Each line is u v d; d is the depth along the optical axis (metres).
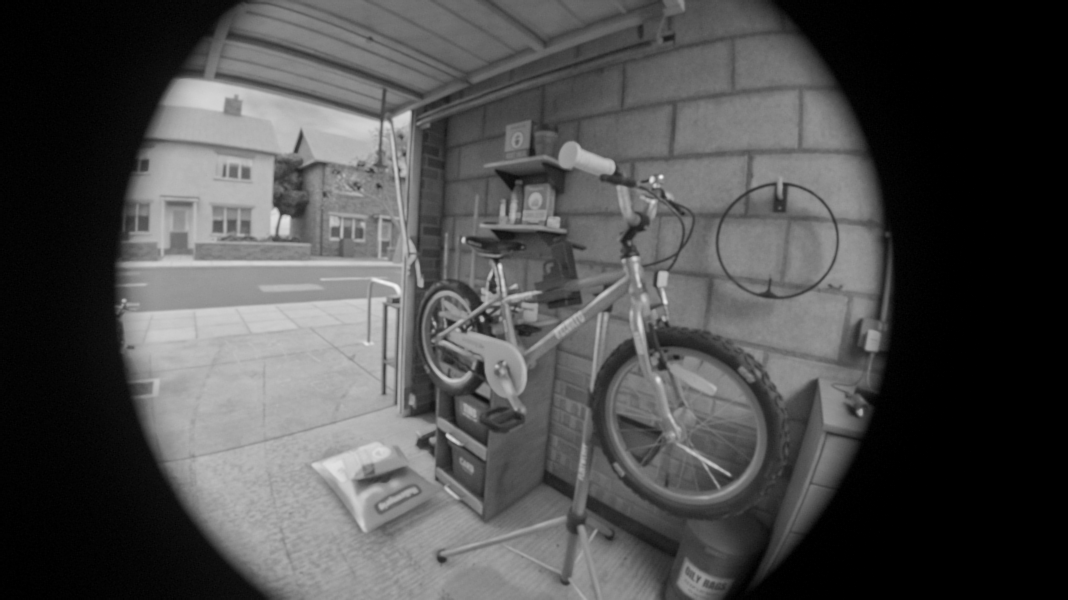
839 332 0.935
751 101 1.081
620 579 1.206
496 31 1.296
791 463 1.023
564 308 1.677
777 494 1.047
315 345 3.710
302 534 1.282
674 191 1.297
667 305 1.334
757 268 1.108
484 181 2.045
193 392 2.290
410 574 1.179
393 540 1.334
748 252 1.126
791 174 1.016
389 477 1.579
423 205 2.238
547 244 1.612
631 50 1.180
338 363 3.260
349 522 1.397
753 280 1.118
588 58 1.302
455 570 1.221
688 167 1.254
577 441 1.648
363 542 1.300
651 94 1.333
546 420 1.734
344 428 2.155
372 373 3.102
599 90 1.496
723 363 0.576
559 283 0.796
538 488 1.755
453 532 1.416
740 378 0.556
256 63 1.534
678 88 1.256
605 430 0.738
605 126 1.487
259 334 3.871
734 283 1.100
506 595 1.127
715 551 0.907
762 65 1.039
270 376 2.784
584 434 1.084
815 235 0.978
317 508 1.447
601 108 1.495
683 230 0.627
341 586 1.075
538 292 0.862
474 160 2.102
